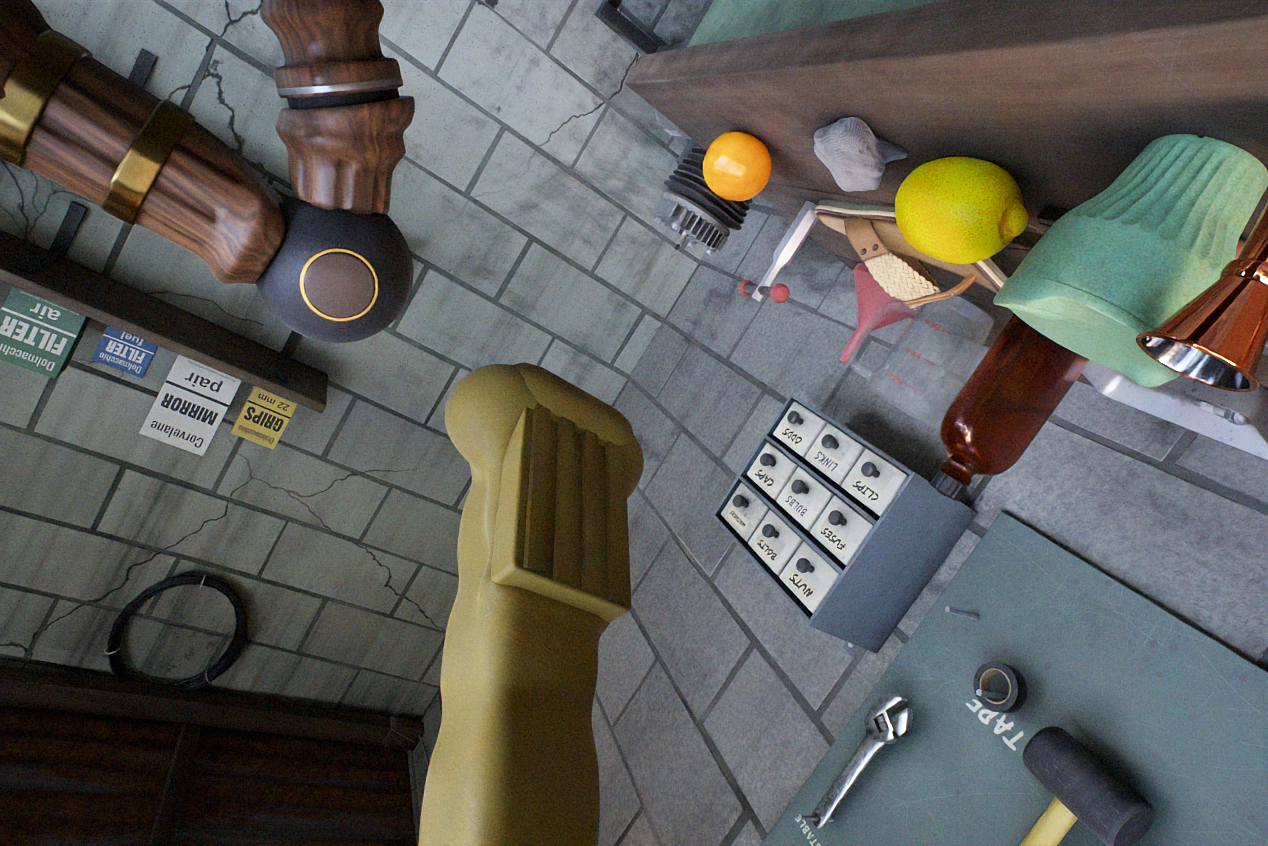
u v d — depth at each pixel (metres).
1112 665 0.772
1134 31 0.319
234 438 1.658
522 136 1.641
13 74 0.334
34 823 1.502
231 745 1.876
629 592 0.108
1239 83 0.309
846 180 0.612
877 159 0.568
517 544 0.098
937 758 0.877
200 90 1.396
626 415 1.887
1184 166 0.352
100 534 1.634
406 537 1.908
